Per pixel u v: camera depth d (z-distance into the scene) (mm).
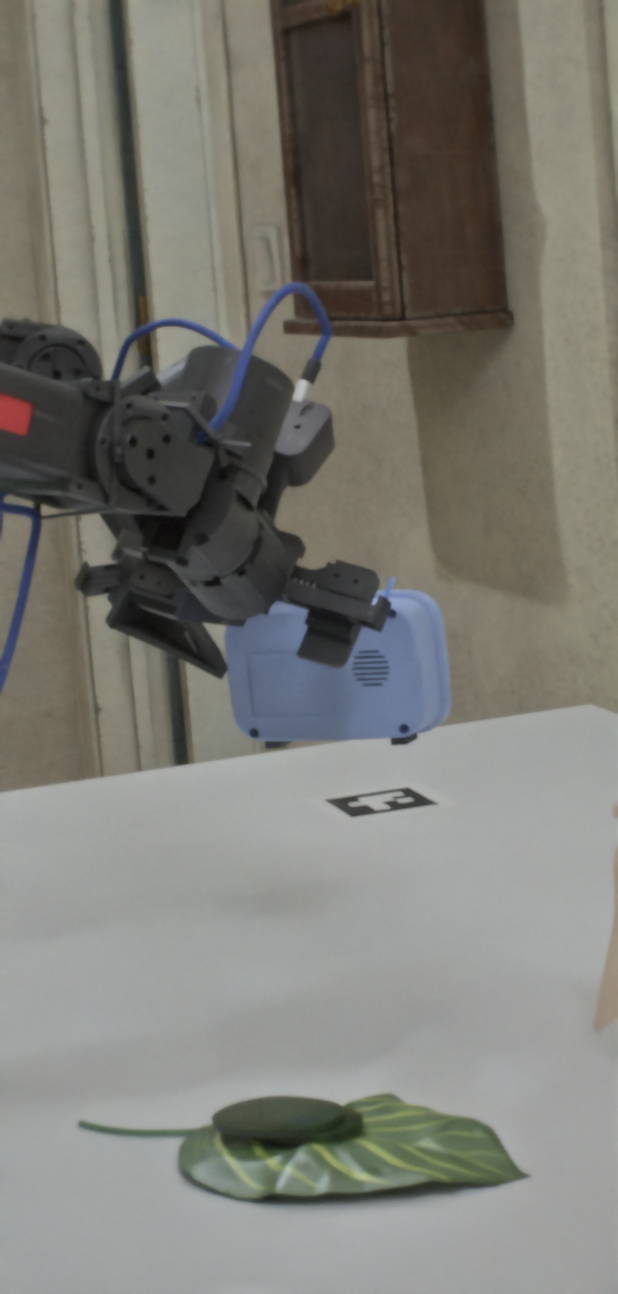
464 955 1593
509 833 1890
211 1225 1190
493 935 1631
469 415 2699
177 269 4239
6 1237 1192
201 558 1360
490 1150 1236
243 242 3307
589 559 2475
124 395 1297
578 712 2309
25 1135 1331
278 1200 1215
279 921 1705
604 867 1772
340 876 1808
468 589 2766
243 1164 1237
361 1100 1309
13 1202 1237
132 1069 1425
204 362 1368
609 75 2325
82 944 1686
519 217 2514
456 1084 1358
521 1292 1086
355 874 1810
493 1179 1211
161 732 4389
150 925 1720
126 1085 1399
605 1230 1145
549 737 2213
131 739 4372
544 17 2396
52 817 2062
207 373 1364
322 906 1733
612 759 2107
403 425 2877
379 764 2161
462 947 1610
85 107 4179
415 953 1606
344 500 3087
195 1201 1222
